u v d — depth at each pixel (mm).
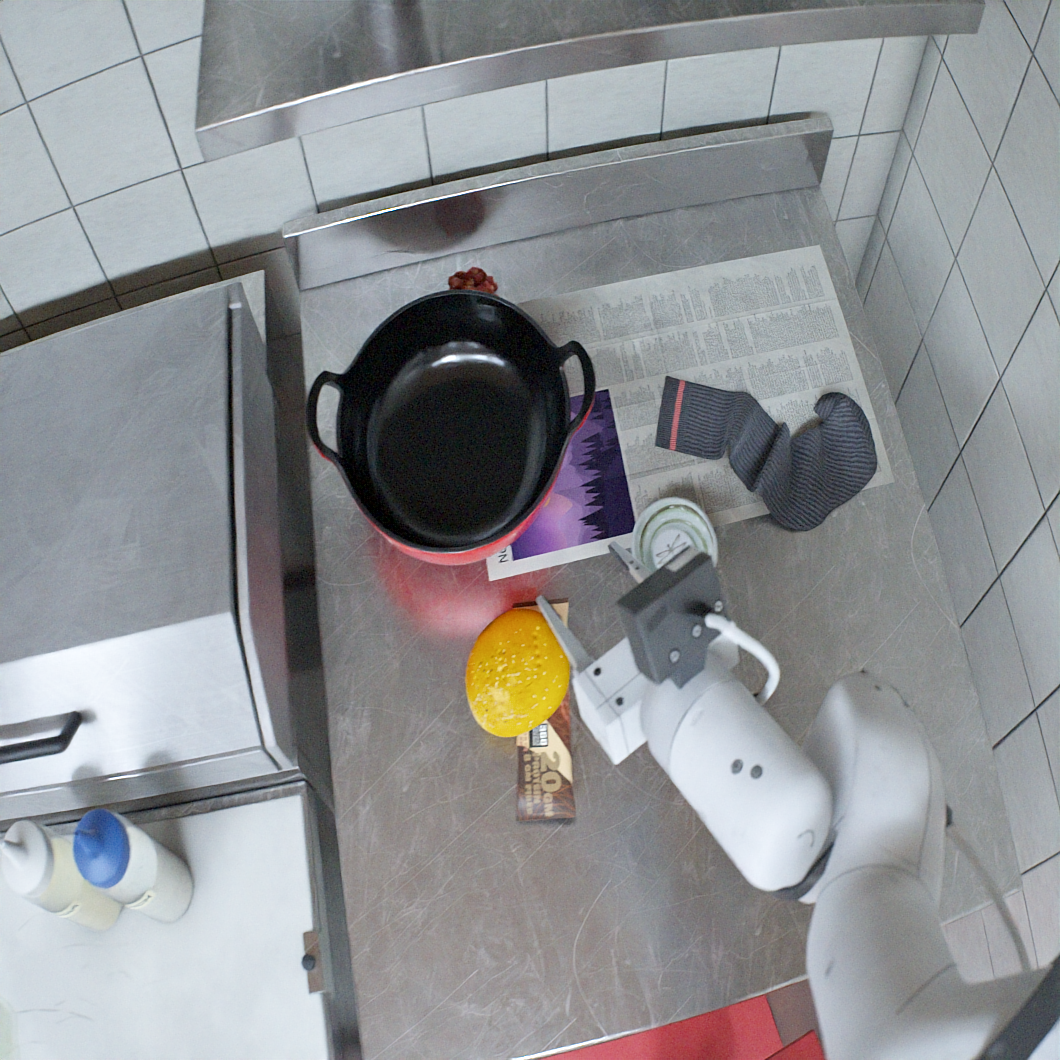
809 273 1180
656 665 632
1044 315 1002
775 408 1109
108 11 874
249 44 719
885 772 559
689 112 1189
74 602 831
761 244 1197
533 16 719
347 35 717
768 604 1023
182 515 862
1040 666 1109
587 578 1038
